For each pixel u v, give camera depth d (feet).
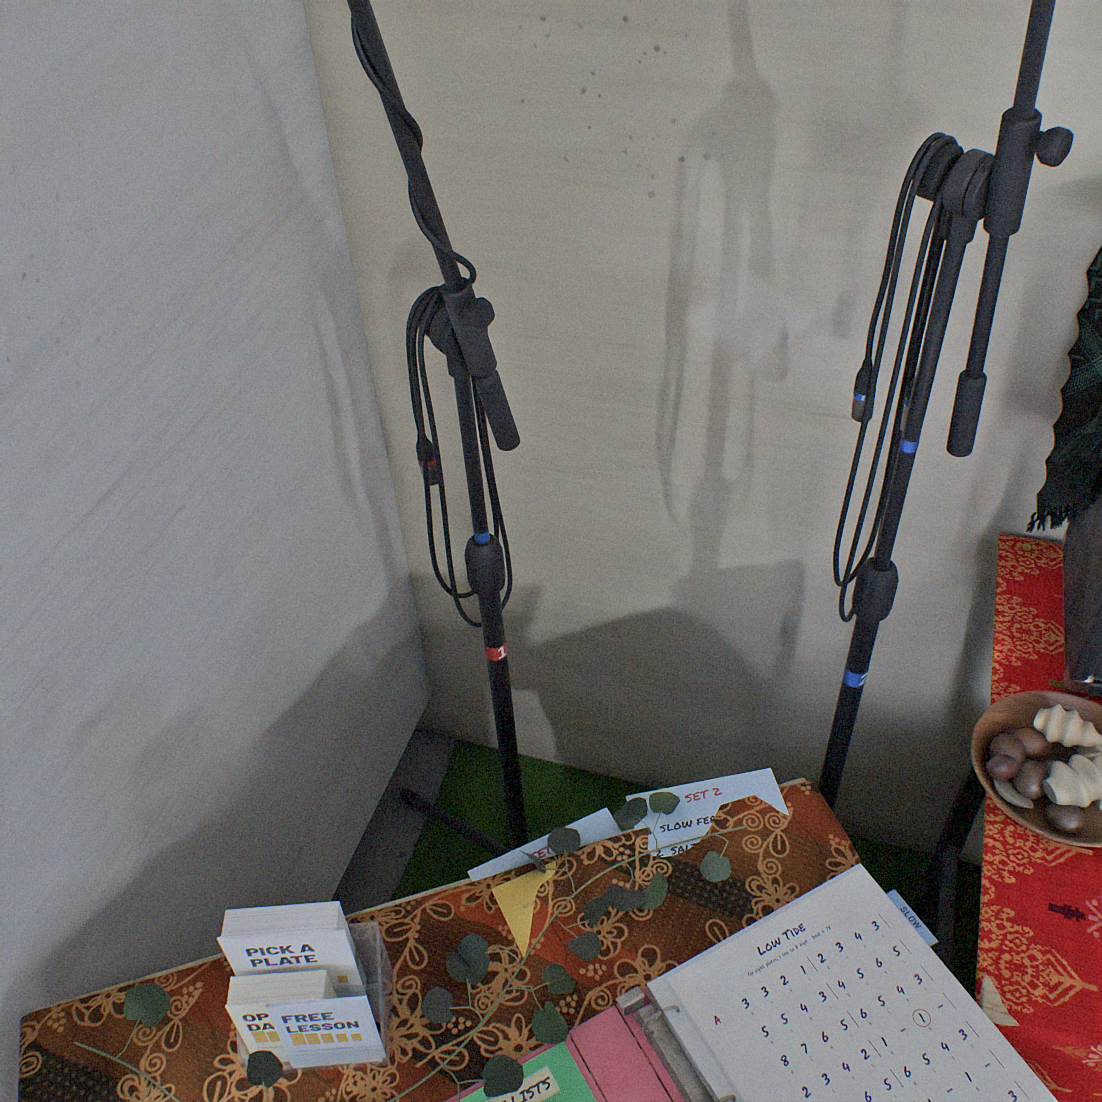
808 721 5.621
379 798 5.966
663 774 6.329
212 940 4.450
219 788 4.276
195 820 4.147
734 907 3.300
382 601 5.496
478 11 3.658
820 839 3.445
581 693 6.040
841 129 3.562
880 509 3.795
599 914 3.211
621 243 4.084
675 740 6.073
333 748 5.253
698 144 3.739
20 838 3.212
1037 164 3.453
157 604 3.652
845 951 3.122
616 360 4.452
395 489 5.373
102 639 3.407
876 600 3.764
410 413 4.997
